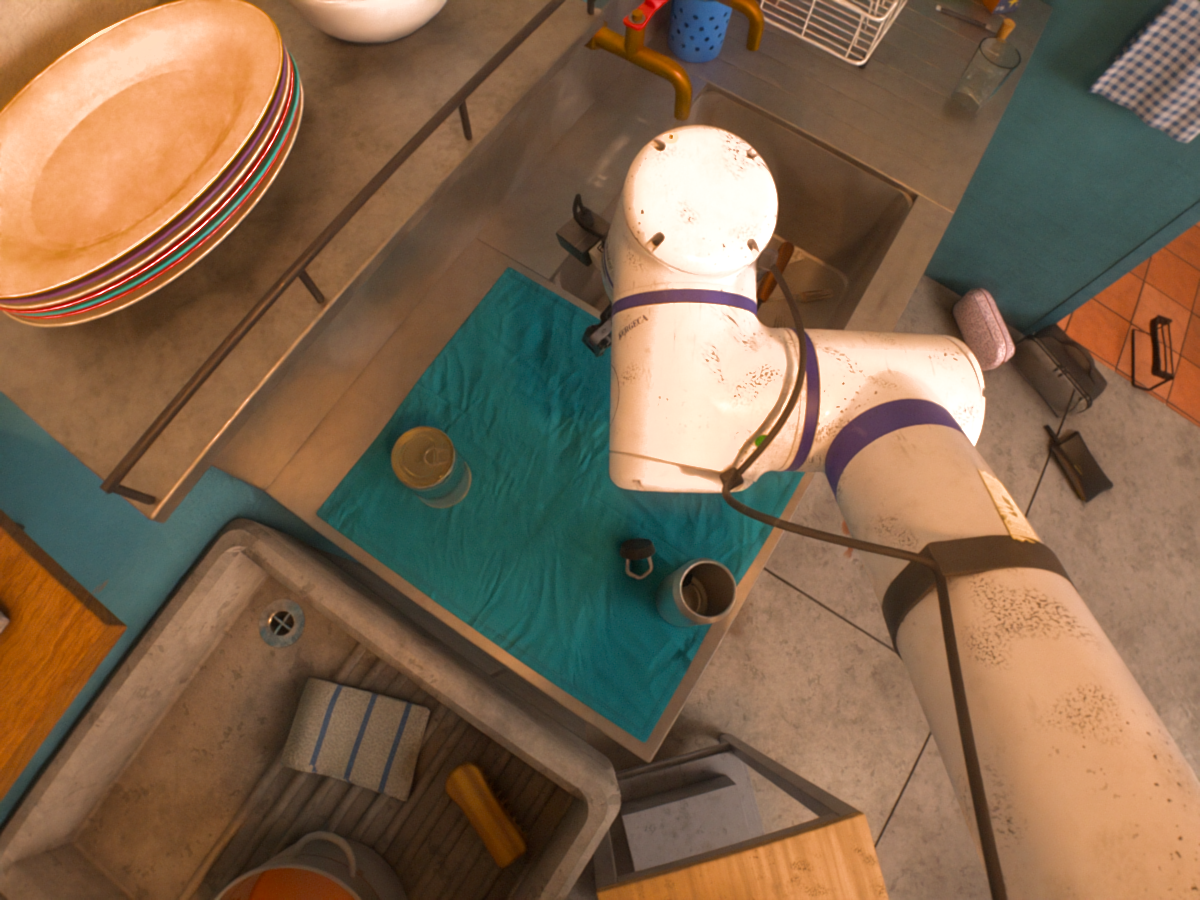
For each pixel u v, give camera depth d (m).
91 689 0.718
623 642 0.759
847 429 0.373
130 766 0.799
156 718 0.814
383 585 1.198
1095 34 1.140
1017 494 1.759
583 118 0.994
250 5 0.315
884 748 1.550
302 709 0.813
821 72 1.043
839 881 0.760
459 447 0.825
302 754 0.788
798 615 1.644
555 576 0.780
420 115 0.353
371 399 0.843
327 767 0.798
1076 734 0.205
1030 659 0.231
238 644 0.853
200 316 0.312
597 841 0.702
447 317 0.882
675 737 1.548
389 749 0.808
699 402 0.383
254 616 0.865
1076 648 0.229
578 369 0.862
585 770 0.721
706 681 1.590
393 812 0.797
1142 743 0.198
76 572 0.603
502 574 0.779
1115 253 1.504
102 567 0.634
